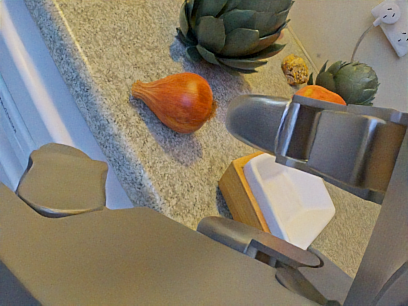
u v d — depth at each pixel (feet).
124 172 0.740
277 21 0.932
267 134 0.363
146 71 0.871
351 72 1.595
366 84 1.577
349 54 2.072
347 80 1.591
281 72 1.665
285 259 0.345
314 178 1.010
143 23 0.963
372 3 1.873
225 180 0.821
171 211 0.725
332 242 1.234
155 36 0.978
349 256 1.299
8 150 1.079
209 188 0.846
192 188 0.800
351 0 1.941
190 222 0.745
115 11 0.889
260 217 0.750
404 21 1.718
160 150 0.779
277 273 0.322
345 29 2.029
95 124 0.746
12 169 1.075
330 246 1.206
